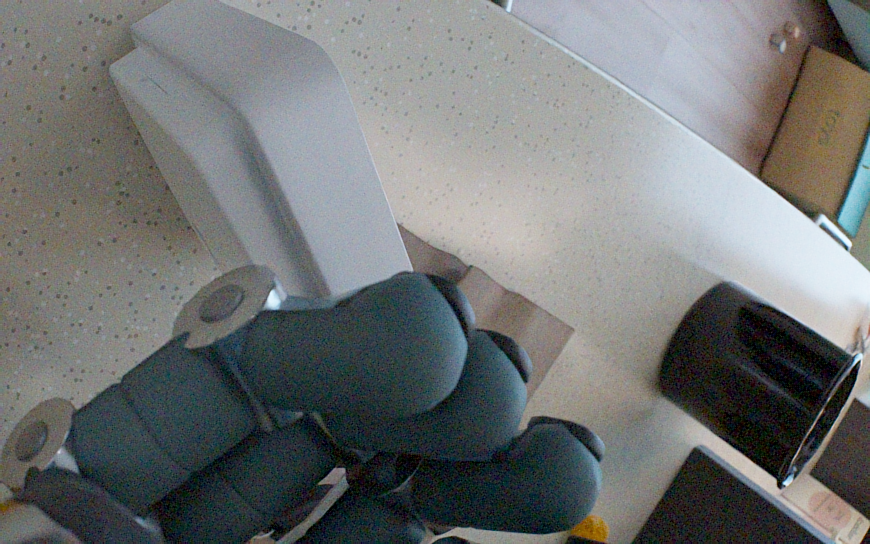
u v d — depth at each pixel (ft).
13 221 0.461
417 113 0.663
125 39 0.459
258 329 0.266
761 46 6.583
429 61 0.643
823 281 1.814
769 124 7.431
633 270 1.050
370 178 0.365
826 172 7.047
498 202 0.791
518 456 0.298
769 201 1.282
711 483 1.620
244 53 0.339
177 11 0.426
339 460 0.336
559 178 0.839
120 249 0.536
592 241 0.944
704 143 1.021
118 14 0.445
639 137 0.904
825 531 2.785
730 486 1.582
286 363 0.256
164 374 0.265
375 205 0.375
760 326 1.167
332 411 0.263
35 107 0.435
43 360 0.527
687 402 1.245
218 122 0.326
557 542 1.398
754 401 1.118
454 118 0.694
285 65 0.319
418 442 0.288
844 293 2.084
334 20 0.562
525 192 0.812
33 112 0.435
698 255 1.173
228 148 0.324
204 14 0.403
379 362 0.237
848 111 6.858
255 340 0.265
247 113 0.309
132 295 0.561
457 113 0.694
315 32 0.557
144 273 0.560
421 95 0.656
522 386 0.290
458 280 0.792
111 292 0.547
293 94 0.317
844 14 6.066
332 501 0.343
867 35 6.084
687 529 1.641
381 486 0.327
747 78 6.657
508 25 0.679
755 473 2.401
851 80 6.821
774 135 7.642
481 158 0.743
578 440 0.301
